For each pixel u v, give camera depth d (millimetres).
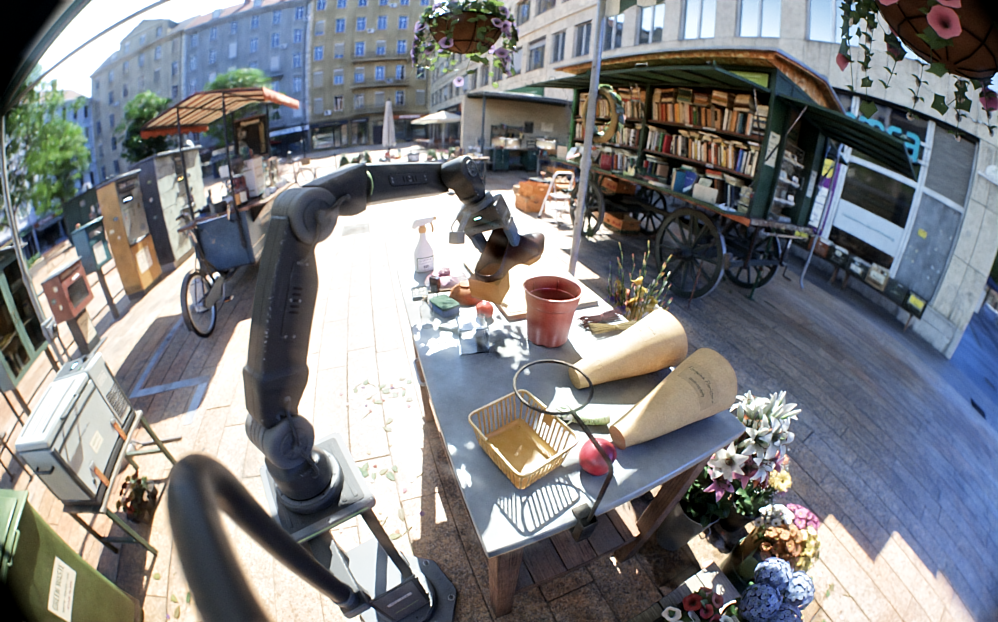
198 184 3994
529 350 937
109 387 793
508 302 1118
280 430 383
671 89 2703
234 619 65
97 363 725
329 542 439
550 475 610
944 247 2825
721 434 704
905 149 1053
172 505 90
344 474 529
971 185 1876
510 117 10528
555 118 11120
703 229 2929
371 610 923
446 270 1225
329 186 379
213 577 74
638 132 3329
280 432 383
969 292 2376
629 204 4632
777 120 1944
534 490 581
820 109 1479
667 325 821
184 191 3578
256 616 73
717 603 532
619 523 1084
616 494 578
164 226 3108
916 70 1910
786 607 487
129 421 904
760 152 2191
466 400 761
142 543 710
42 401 413
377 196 467
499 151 10489
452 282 1218
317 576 280
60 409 447
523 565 946
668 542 1211
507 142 10993
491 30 924
